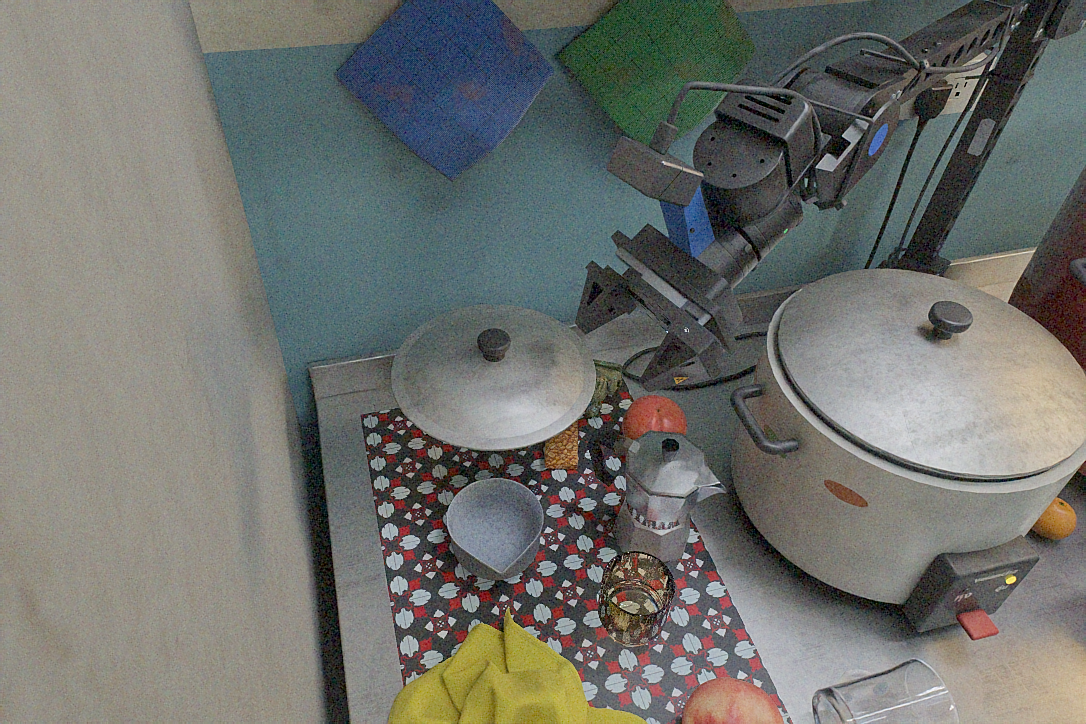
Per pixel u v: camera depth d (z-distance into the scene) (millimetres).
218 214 711
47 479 245
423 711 818
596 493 1033
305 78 853
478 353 954
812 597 941
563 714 783
